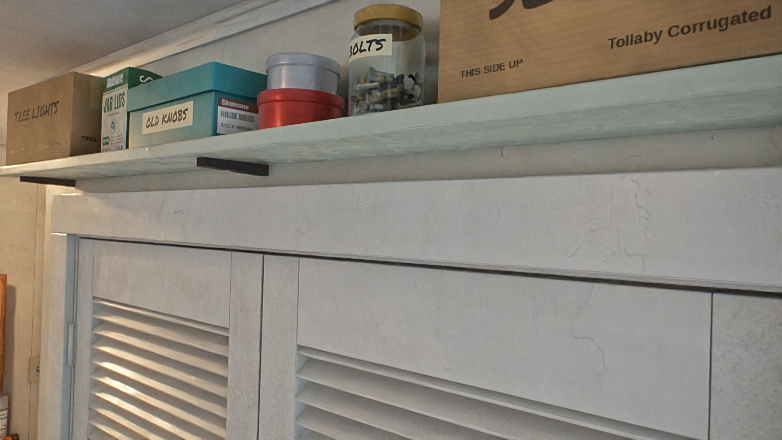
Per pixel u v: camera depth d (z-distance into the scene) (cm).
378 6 53.8
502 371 55.2
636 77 35.6
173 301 95.4
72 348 119.9
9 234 251.0
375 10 53.9
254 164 77.4
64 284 119.9
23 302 255.6
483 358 56.6
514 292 54.6
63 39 98.8
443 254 57.3
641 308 47.1
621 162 48.2
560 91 38.8
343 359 69.9
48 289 130.9
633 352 47.4
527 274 56.3
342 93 70.2
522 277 54.1
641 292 47.1
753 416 41.8
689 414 44.6
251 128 71.4
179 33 91.4
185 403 95.7
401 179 63.8
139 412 103.0
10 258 251.5
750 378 42.0
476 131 47.2
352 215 65.6
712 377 43.6
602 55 37.5
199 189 86.9
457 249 56.2
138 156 77.9
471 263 55.2
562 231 49.2
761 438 41.4
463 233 55.8
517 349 54.3
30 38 98.8
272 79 62.6
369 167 67.0
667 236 43.8
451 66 46.1
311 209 70.2
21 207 254.4
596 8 37.9
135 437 105.5
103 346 113.6
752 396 41.9
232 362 84.0
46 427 124.2
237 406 82.9
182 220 89.8
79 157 90.7
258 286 80.4
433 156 61.0
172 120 74.0
